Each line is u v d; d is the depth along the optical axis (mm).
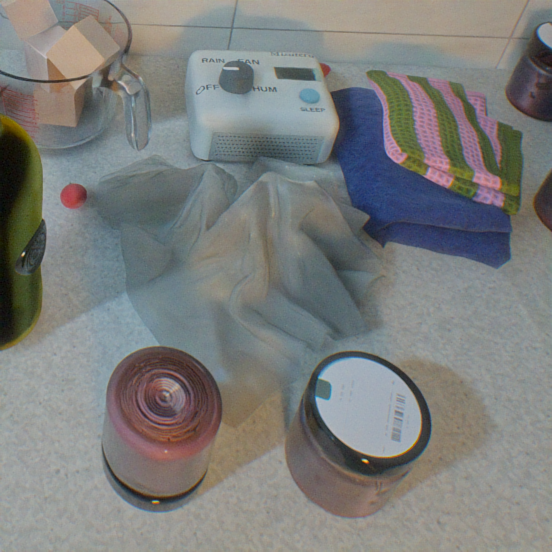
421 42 801
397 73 806
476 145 671
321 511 460
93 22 645
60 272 595
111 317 564
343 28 793
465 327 564
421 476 478
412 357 543
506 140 709
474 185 629
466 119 711
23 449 486
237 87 668
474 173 626
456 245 602
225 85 673
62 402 511
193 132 677
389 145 645
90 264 602
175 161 695
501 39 795
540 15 774
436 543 448
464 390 524
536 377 533
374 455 408
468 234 608
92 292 581
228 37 806
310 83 687
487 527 455
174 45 815
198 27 799
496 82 797
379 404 431
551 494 471
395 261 610
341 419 423
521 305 580
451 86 777
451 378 531
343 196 665
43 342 547
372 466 407
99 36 635
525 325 566
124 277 593
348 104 734
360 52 813
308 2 774
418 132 659
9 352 540
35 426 498
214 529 451
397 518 458
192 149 688
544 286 594
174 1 779
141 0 779
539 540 450
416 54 812
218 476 475
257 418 505
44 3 680
